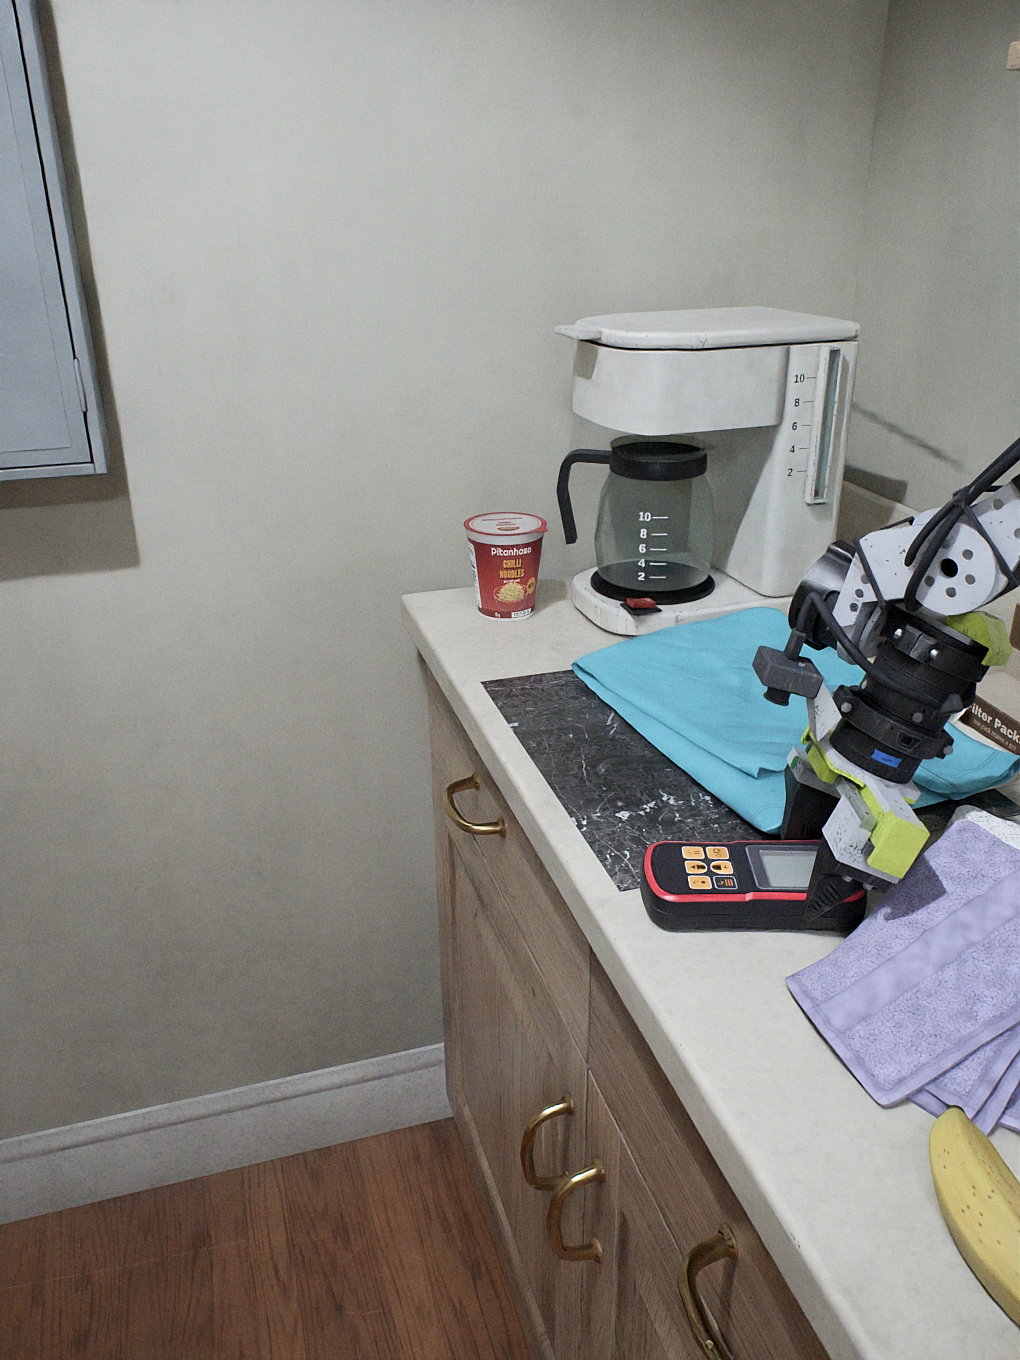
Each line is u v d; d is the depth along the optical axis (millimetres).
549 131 1196
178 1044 1536
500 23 1139
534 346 1286
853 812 645
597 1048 855
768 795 832
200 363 1187
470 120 1168
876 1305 473
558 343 1293
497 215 1215
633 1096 785
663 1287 776
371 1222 1549
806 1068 600
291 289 1183
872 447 1384
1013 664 1060
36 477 1096
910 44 1220
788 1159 544
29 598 1233
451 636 1180
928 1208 518
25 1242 1525
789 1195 525
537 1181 977
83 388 1073
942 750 684
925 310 1254
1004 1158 544
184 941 1472
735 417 1073
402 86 1136
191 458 1224
